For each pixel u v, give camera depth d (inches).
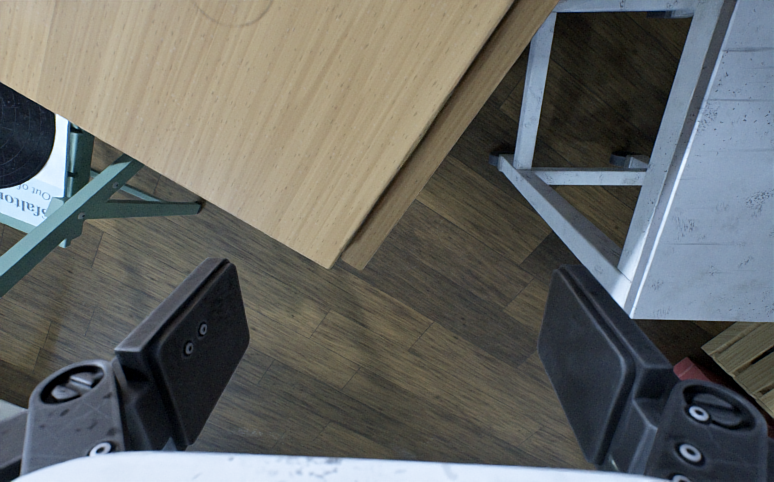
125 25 8.63
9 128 20.86
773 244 13.31
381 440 57.97
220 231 43.60
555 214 22.49
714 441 2.21
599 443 3.05
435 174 39.35
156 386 3.01
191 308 3.36
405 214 41.48
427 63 8.65
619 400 2.83
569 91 35.23
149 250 45.23
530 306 45.87
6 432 2.54
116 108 9.46
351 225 10.53
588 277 3.69
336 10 8.29
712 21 11.25
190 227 43.58
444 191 40.10
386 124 9.29
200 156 9.89
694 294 14.35
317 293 46.67
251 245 44.19
